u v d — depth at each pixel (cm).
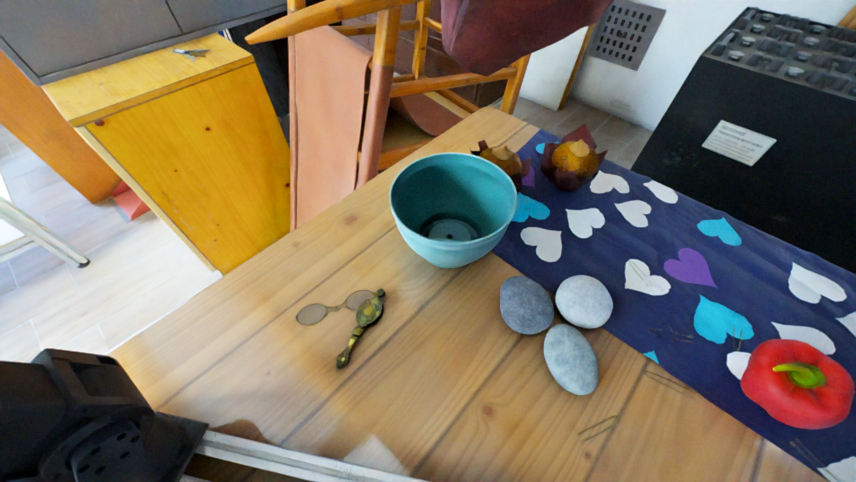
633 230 52.8
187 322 43.0
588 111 211.9
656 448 34.9
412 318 43.5
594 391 38.2
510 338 42.0
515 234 52.1
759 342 41.8
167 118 92.0
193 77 91.3
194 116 96.6
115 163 89.0
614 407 37.2
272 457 32.7
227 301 44.8
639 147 189.7
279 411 36.8
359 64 72.6
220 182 112.9
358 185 88.0
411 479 31.5
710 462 34.2
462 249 39.0
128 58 96.6
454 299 45.3
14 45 80.7
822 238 119.5
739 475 33.5
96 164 152.8
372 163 83.0
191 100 93.9
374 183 59.0
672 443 35.2
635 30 176.2
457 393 38.0
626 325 43.1
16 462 19.9
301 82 94.7
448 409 37.0
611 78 197.8
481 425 36.1
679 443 35.2
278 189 131.8
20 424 19.0
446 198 51.8
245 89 102.8
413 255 49.6
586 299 41.4
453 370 39.6
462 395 37.9
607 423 36.3
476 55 19.6
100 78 89.9
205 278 135.4
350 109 80.6
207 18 105.0
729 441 35.3
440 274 47.7
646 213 55.0
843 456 34.5
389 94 73.6
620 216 54.5
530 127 69.7
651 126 198.2
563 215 54.6
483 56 19.4
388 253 49.8
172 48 101.1
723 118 118.8
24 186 167.2
